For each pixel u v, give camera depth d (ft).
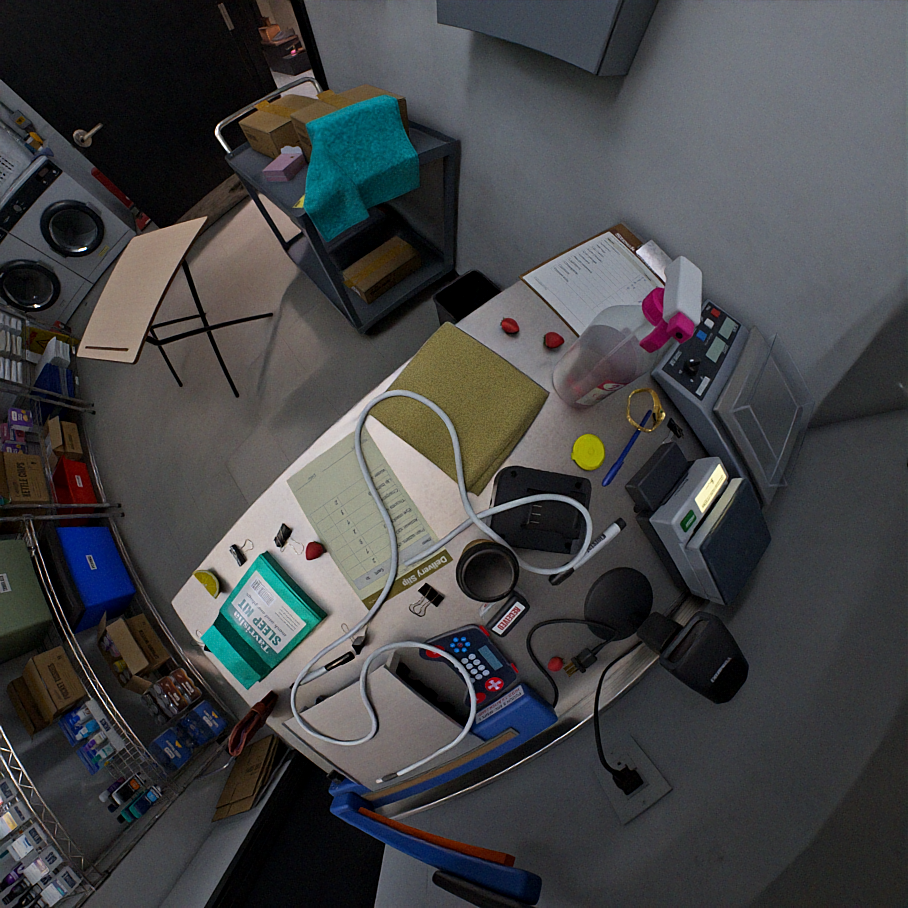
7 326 2.398
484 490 1.413
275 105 1.676
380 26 1.065
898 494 0.491
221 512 4.253
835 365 0.872
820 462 1.017
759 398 1.178
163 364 4.522
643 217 1.487
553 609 1.357
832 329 0.795
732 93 0.479
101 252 4.374
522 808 0.828
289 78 6.157
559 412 1.454
